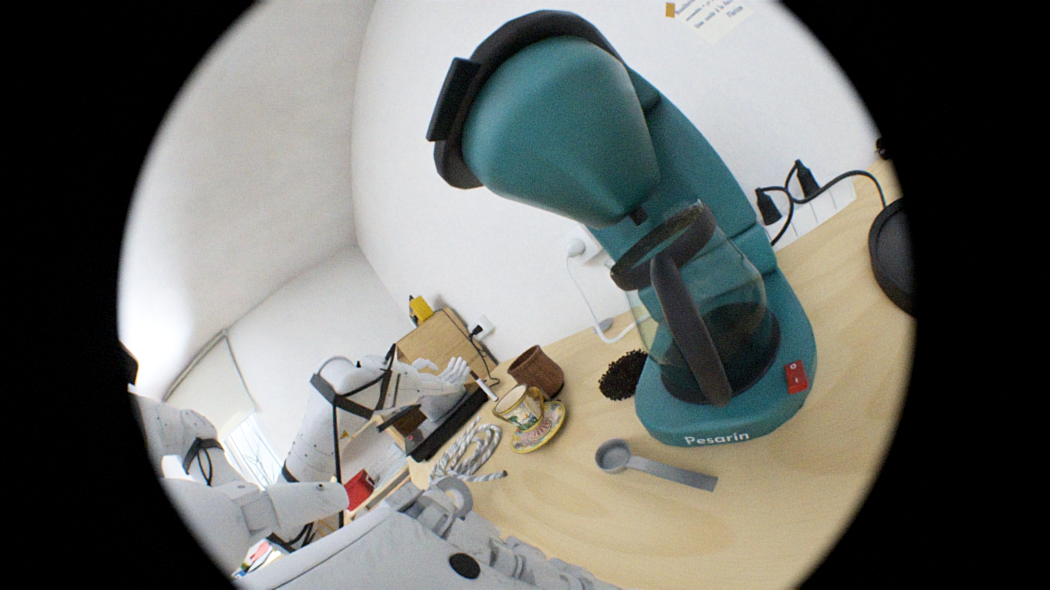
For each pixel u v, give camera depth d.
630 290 0.156
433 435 0.566
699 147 0.145
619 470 0.163
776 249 0.196
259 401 0.981
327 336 1.532
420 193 0.830
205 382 0.625
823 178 0.096
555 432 0.288
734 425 0.096
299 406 1.192
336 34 0.320
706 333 0.084
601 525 0.129
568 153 0.114
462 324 1.149
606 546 0.106
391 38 0.408
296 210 1.050
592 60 0.079
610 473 0.168
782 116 0.113
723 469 0.096
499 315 0.937
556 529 0.151
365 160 0.993
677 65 0.186
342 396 0.236
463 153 0.146
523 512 0.197
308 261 1.520
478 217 0.704
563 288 0.648
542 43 0.077
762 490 0.057
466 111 0.111
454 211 0.761
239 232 0.700
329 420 0.224
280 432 1.003
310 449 0.194
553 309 0.720
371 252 1.733
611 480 0.171
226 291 0.802
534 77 0.085
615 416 0.254
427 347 1.015
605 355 0.419
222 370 0.797
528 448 0.292
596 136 0.105
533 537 0.154
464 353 1.095
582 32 0.079
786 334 0.098
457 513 0.228
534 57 0.080
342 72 0.548
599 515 0.141
